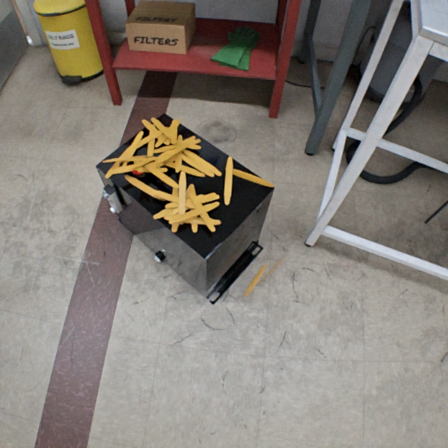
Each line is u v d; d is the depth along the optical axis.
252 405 0.836
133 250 1.091
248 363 0.900
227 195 0.793
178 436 0.793
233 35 1.354
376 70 1.321
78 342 0.929
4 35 1.493
